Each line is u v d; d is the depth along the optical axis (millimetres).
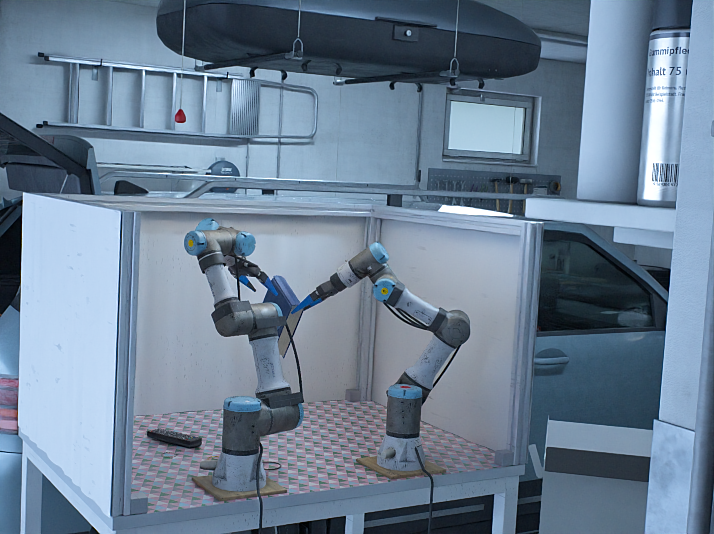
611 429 3963
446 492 2743
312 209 3360
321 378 3485
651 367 4603
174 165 7305
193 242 2571
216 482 2480
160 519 2319
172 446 2845
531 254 2795
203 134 7285
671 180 880
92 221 2360
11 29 6647
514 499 2869
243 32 4020
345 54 4243
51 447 2648
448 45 4479
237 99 7410
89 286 2376
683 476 778
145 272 3131
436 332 2749
